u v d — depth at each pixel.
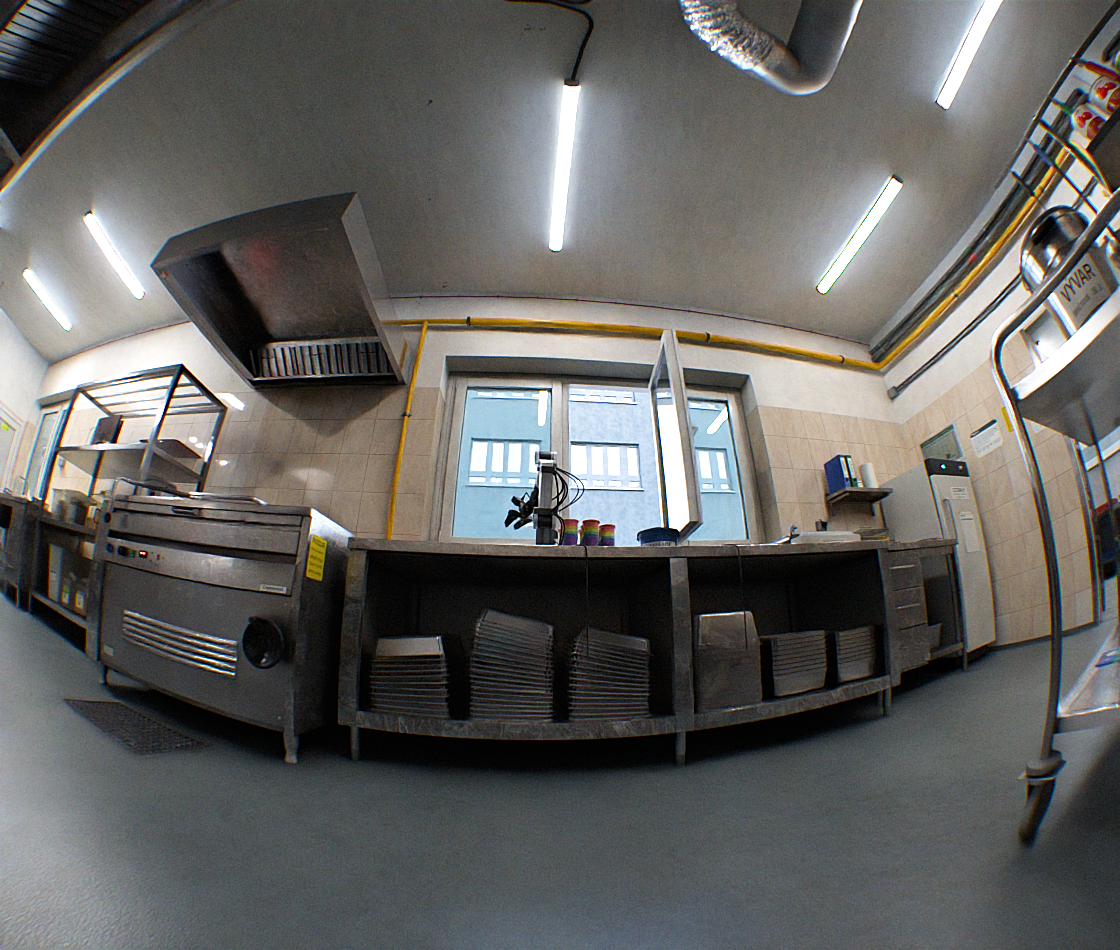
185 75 0.839
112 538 1.135
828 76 1.063
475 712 1.338
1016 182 1.105
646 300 3.259
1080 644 0.831
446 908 0.457
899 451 2.985
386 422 2.675
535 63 1.489
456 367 3.052
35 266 1.247
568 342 3.033
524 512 1.986
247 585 1.165
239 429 2.565
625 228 2.585
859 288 2.832
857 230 2.290
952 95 0.888
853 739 1.205
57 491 2.132
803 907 0.362
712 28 0.972
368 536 2.391
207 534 1.212
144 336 2.839
